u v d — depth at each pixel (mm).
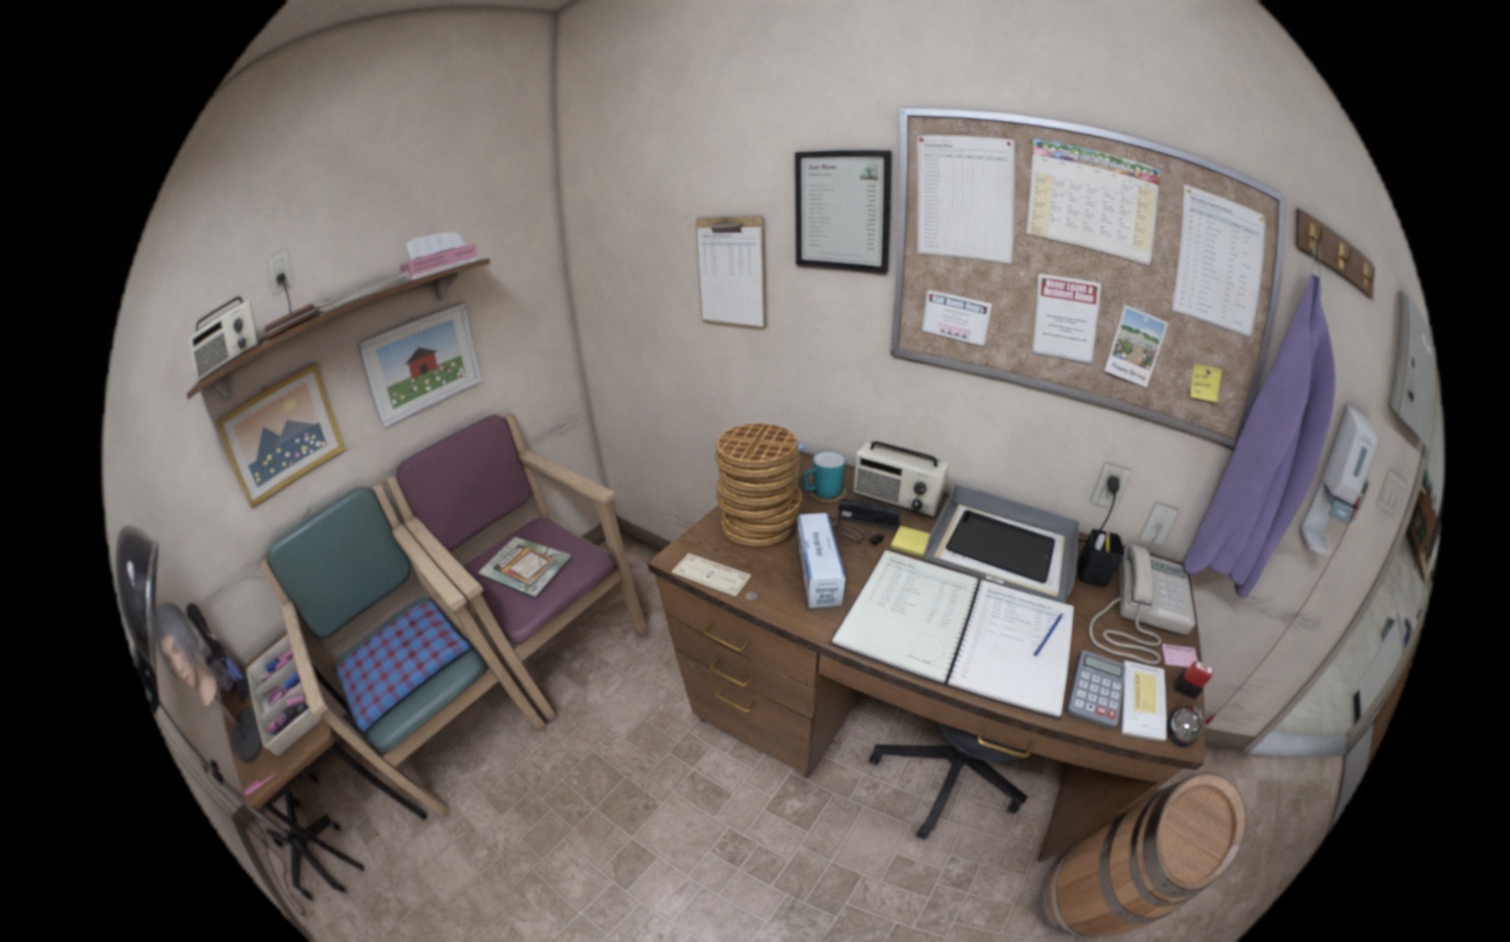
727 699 1078
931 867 920
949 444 1159
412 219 1039
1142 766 533
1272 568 724
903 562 980
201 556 569
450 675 1009
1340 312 407
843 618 867
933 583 921
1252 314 586
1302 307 459
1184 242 627
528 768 1176
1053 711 628
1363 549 472
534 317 1578
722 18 877
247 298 627
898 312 1059
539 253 1502
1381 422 370
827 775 1222
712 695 1186
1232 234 545
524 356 1591
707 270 1295
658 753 1285
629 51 1048
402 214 1002
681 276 1366
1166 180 589
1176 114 500
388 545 1161
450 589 996
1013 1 550
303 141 582
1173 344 735
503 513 1541
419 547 1125
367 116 734
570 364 1790
